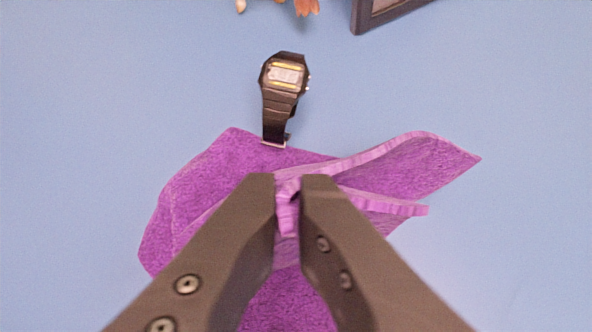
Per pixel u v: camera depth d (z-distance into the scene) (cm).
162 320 5.6
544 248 24.1
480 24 31.2
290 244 16.2
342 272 7.4
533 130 27.5
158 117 26.8
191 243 7.3
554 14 32.0
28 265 22.7
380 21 29.8
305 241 9.0
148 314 5.8
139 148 25.9
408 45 30.1
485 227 24.5
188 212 22.0
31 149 25.6
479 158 21.2
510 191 25.6
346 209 8.7
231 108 27.3
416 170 21.5
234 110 27.3
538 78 29.3
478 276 23.3
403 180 22.1
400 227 24.4
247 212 8.4
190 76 28.3
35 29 29.5
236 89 28.0
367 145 26.5
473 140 27.0
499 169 26.2
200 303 6.0
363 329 6.7
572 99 28.7
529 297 22.9
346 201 9.0
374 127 27.1
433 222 24.6
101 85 27.7
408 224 24.4
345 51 29.6
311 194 9.2
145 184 24.9
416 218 24.6
